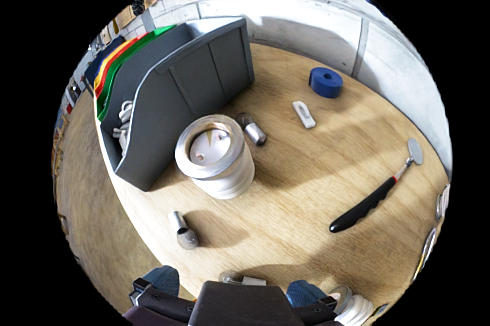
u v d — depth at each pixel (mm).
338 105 220
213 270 148
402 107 209
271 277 140
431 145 176
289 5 198
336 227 142
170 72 134
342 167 180
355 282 118
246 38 181
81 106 2561
